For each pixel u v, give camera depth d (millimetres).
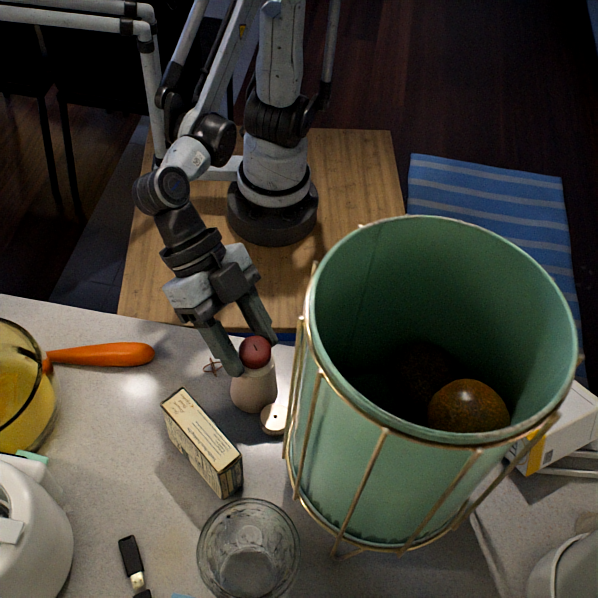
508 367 584
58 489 674
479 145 2557
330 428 502
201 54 1808
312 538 704
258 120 900
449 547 707
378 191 1145
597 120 2705
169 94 689
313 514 647
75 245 2115
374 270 581
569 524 731
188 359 832
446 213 2302
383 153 1209
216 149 698
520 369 561
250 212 1029
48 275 2033
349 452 500
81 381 804
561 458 780
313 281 484
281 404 781
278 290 996
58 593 655
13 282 2008
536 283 514
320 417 511
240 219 1023
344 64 2843
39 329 846
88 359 805
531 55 2980
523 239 2247
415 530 566
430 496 517
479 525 724
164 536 696
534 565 701
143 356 804
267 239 1032
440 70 2860
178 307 690
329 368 440
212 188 1124
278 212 1028
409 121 2623
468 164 2467
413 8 3174
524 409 541
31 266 2051
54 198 2204
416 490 505
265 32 798
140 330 855
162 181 644
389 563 693
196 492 727
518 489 752
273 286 1000
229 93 2350
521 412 547
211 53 719
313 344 461
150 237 1046
